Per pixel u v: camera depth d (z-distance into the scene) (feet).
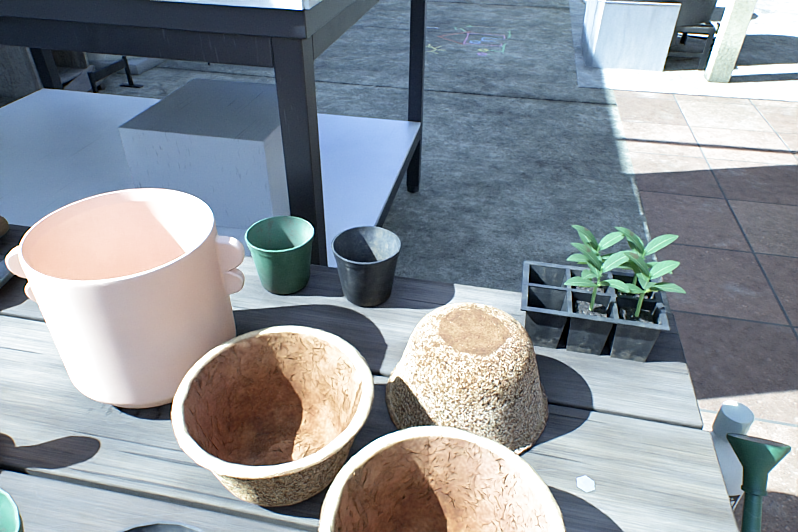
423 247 5.202
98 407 1.766
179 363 1.654
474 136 7.269
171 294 1.537
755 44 10.858
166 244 1.929
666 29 9.158
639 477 1.590
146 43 2.390
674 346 2.016
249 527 1.459
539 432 1.693
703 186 6.230
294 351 1.668
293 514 1.488
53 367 1.899
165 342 1.593
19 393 1.809
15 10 2.387
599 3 9.207
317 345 1.646
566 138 7.246
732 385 3.893
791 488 3.273
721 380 3.928
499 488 1.341
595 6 9.432
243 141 3.586
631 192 6.100
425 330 1.668
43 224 1.666
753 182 6.312
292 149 2.529
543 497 1.235
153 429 1.701
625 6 9.096
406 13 12.755
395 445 1.345
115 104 5.856
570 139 7.222
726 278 4.877
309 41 2.344
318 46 2.457
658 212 5.764
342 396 1.629
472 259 5.057
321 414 1.701
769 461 2.308
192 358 1.679
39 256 1.643
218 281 1.702
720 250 5.220
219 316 1.734
